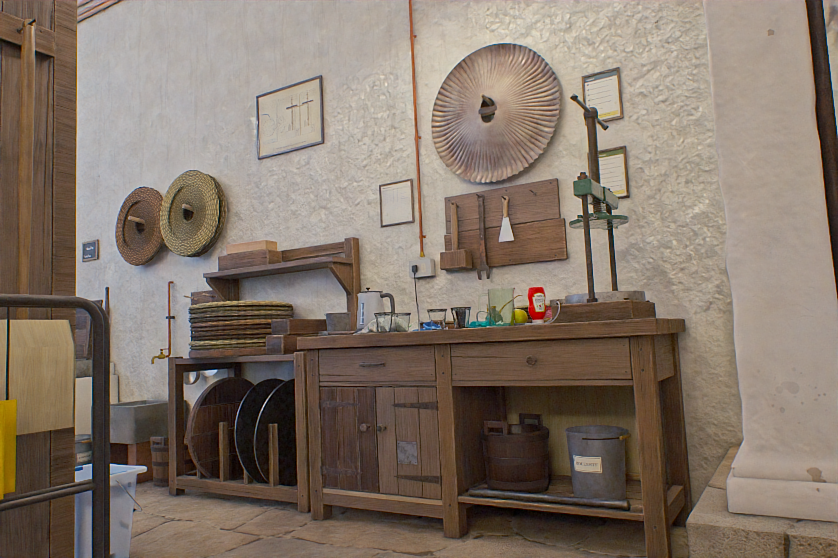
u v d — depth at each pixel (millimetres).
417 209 3359
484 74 3153
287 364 3767
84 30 5085
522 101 3024
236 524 2857
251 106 4050
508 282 3067
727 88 1726
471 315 3159
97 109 4928
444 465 2545
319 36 3785
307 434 3028
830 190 1723
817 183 1607
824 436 1569
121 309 4628
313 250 3658
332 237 3645
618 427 2468
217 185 4074
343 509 3030
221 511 3091
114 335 4652
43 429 1707
